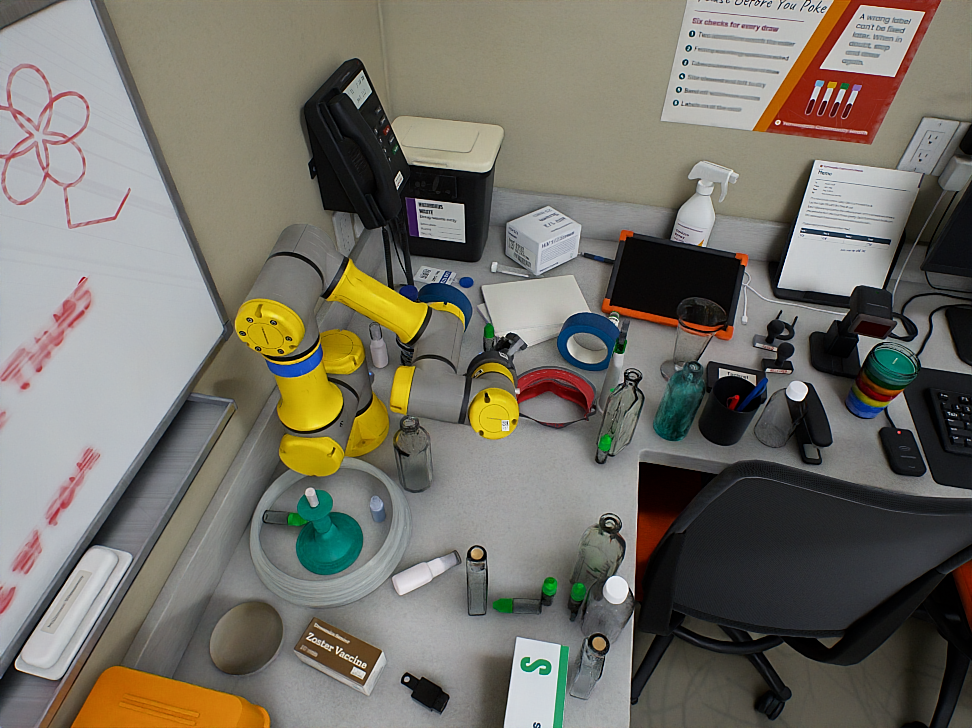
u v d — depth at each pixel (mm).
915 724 1481
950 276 1355
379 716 767
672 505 1382
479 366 869
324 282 751
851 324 1072
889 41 1065
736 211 1371
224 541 880
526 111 1298
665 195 1377
